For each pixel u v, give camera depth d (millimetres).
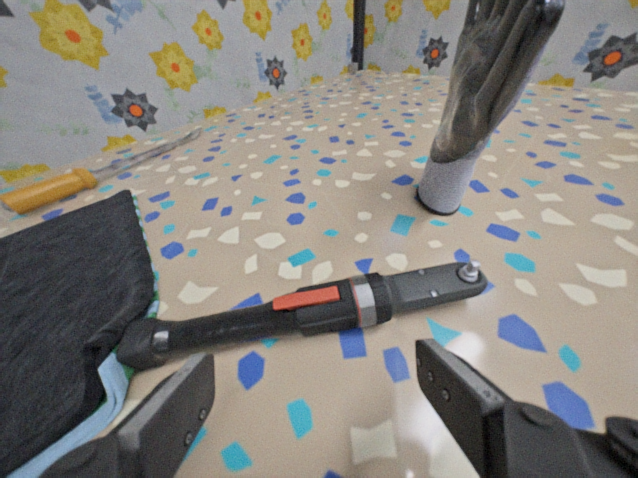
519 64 120
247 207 286
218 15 491
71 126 416
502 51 125
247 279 207
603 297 169
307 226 251
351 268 206
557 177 277
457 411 67
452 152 194
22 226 297
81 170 334
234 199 301
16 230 291
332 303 146
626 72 450
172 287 207
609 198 243
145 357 141
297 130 459
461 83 174
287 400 140
